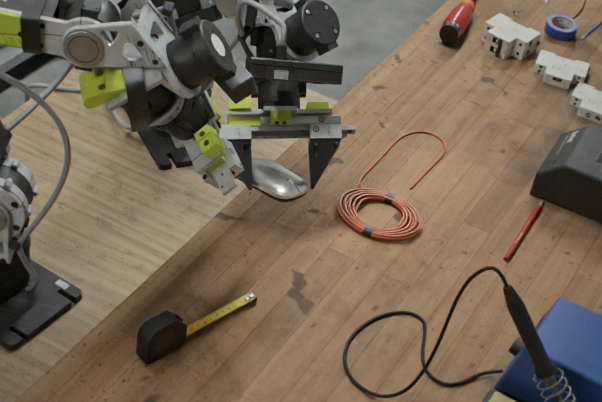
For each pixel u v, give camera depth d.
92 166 1.710
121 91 1.265
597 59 2.041
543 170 1.676
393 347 1.421
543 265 1.582
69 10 1.248
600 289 1.559
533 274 1.565
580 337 1.355
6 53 3.214
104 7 1.247
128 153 1.746
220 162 1.352
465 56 1.990
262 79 1.489
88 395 1.298
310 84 3.525
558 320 1.373
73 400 1.290
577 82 1.967
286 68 1.484
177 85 1.254
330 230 1.579
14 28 1.217
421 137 1.782
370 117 1.806
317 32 1.498
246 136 1.528
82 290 1.507
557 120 1.871
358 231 1.583
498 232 1.625
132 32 1.212
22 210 1.373
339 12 3.893
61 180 1.348
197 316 1.417
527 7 2.158
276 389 1.342
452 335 1.452
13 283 1.462
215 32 1.272
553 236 1.635
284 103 1.537
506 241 1.612
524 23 2.108
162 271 1.471
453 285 1.525
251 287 1.470
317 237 1.564
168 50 1.258
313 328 1.428
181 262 1.489
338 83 1.506
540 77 1.968
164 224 1.631
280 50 1.490
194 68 1.249
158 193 1.682
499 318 1.488
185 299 1.437
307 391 1.346
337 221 1.596
